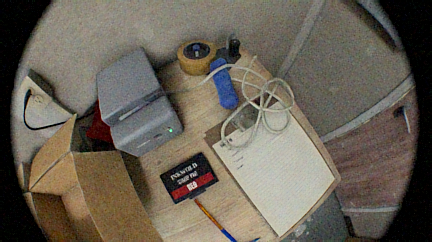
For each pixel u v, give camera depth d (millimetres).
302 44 778
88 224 238
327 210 1000
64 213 221
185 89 387
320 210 1008
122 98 237
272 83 410
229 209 293
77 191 271
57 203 214
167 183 298
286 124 362
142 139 258
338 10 405
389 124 396
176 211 288
